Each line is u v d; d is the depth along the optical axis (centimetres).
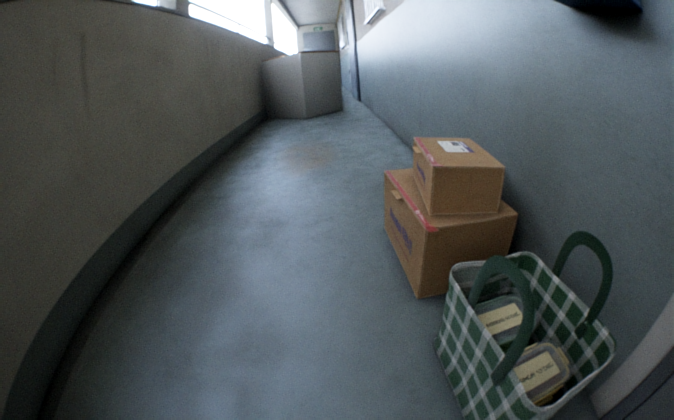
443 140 71.3
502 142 69.0
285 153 184.0
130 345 51.7
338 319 61.9
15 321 25.9
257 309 65.7
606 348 23.0
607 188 32.0
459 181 55.0
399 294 67.2
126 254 88.0
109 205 79.8
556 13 31.6
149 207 108.0
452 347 43.8
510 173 67.2
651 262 20.7
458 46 81.8
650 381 13.4
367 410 41.2
